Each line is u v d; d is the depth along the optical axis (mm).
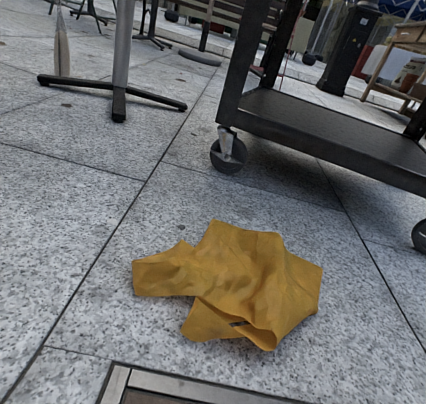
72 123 898
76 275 448
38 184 607
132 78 1573
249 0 663
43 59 1415
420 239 797
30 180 611
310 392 394
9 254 447
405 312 582
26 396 313
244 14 679
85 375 339
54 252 473
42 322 376
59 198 588
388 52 3487
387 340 508
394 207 1035
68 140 800
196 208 692
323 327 494
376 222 892
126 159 799
